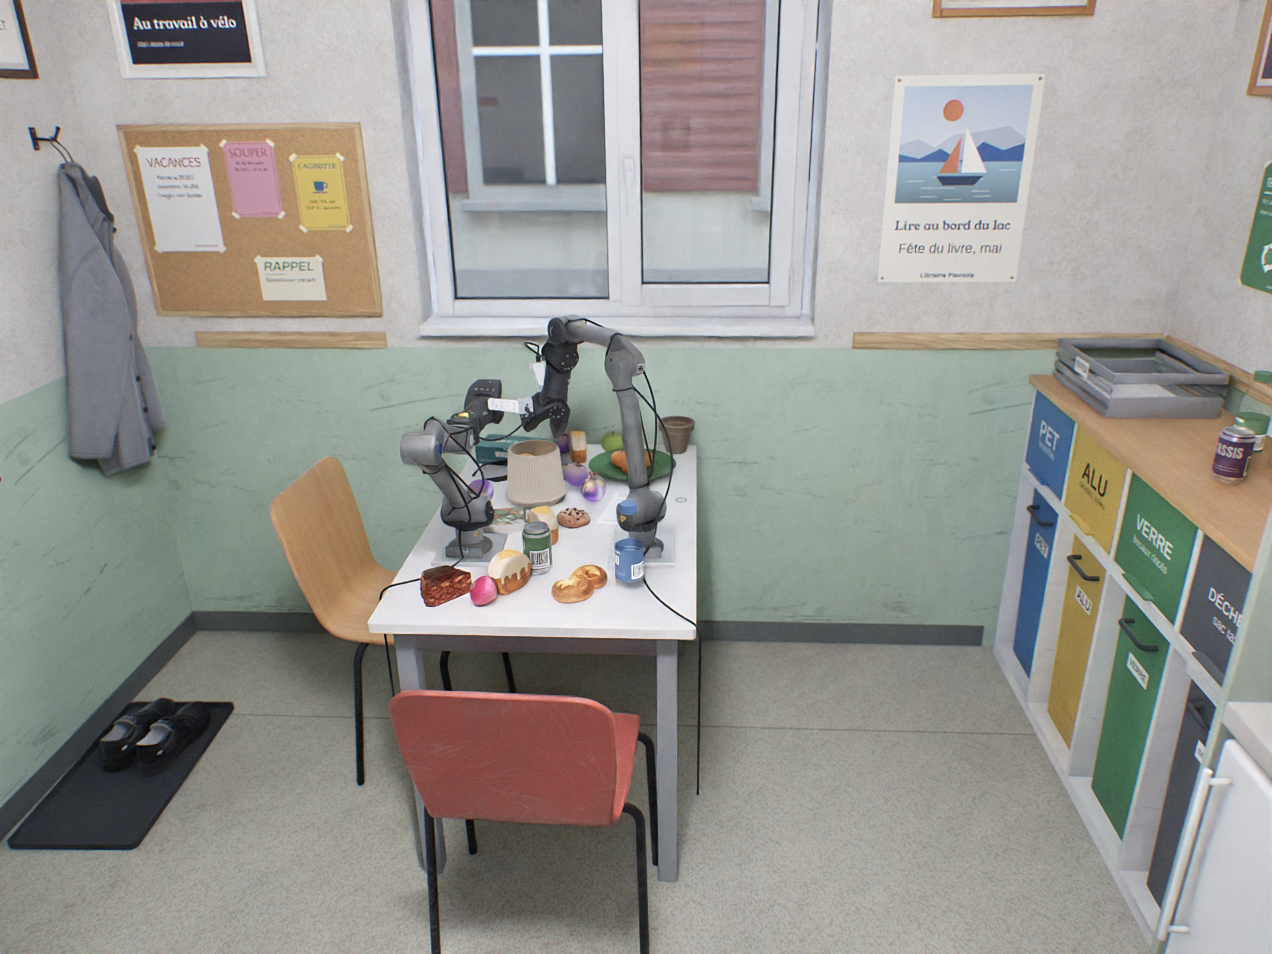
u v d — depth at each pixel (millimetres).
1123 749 2260
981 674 3013
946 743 2695
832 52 2491
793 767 2606
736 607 3167
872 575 3091
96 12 2556
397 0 2569
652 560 2168
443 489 2030
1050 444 2644
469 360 2881
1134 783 2204
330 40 2550
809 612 3159
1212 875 1418
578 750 1624
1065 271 2677
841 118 2553
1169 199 2586
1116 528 2228
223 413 2997
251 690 2980
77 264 2529
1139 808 2123
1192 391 2584
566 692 2949
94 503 2749
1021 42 2456
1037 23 2437
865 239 2674
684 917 2134
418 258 2789
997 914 2131
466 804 1746
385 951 2059
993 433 2877
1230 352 2416
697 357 2837
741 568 3108
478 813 1761
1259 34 2305
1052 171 2575
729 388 2869
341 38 2546
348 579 2602
